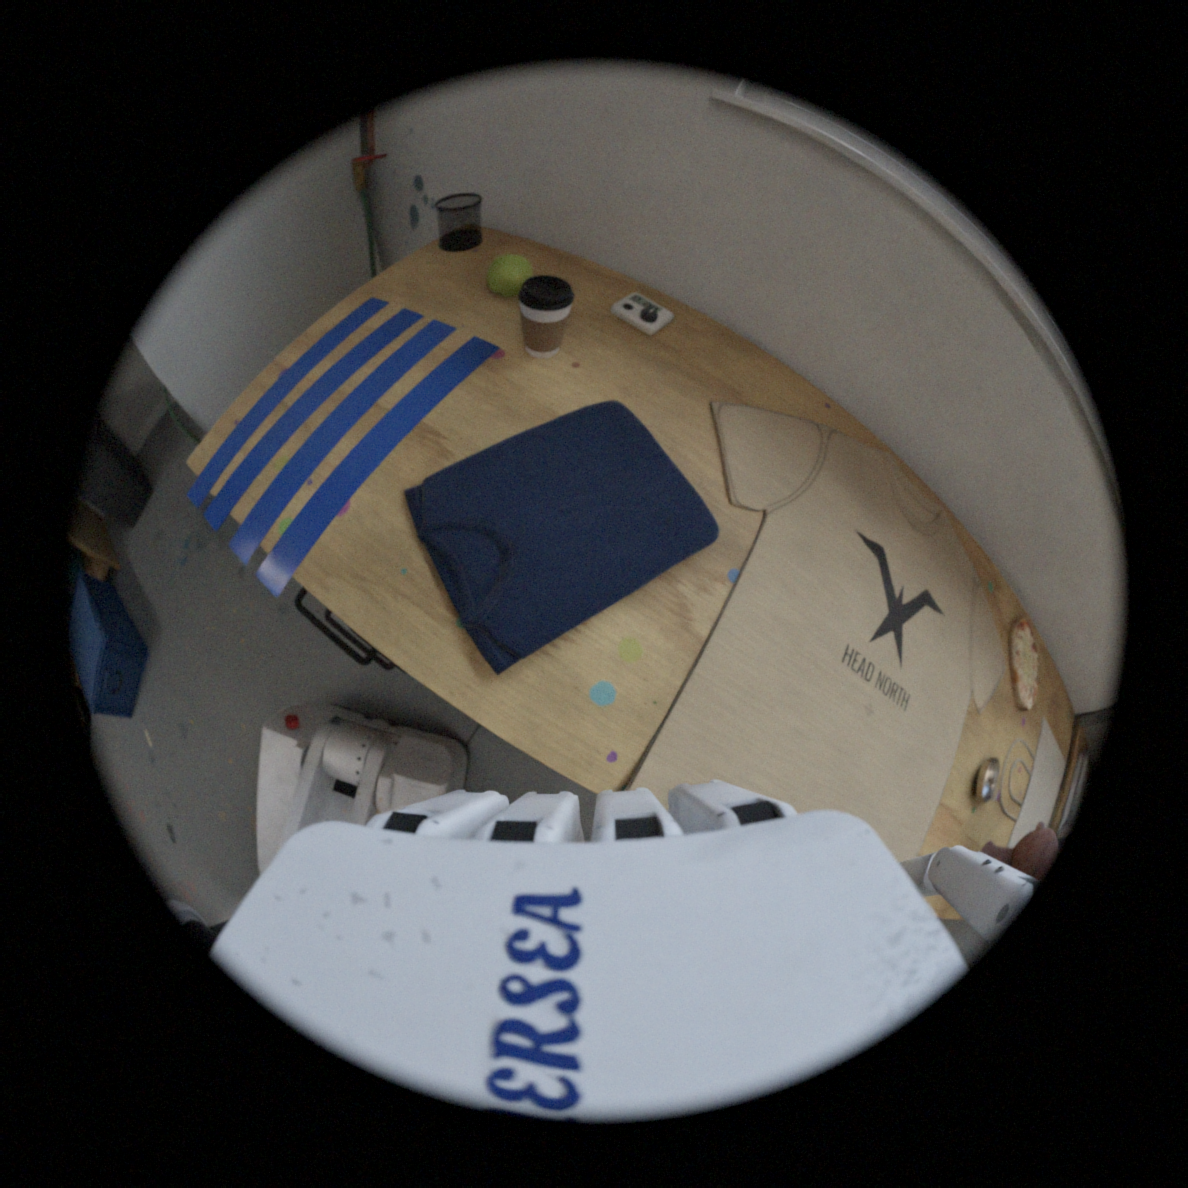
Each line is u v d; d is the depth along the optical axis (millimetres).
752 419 507
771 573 450
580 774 370
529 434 436
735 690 409
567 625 380
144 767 838
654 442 456
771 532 466
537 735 373
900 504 525
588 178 421
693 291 551
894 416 524
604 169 395
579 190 448
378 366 446
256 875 881
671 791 100
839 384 547
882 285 356
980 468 467
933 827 407
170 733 933
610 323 521
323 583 373
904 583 487
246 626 1120
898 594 480
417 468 420
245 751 1011
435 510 402
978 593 524
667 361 516
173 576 1084
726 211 390
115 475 807
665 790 367
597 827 59
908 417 506
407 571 391
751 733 400
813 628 442
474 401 452
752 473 482
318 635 1168
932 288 304
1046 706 520
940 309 321
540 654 393
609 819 63
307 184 350
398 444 424
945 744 438
